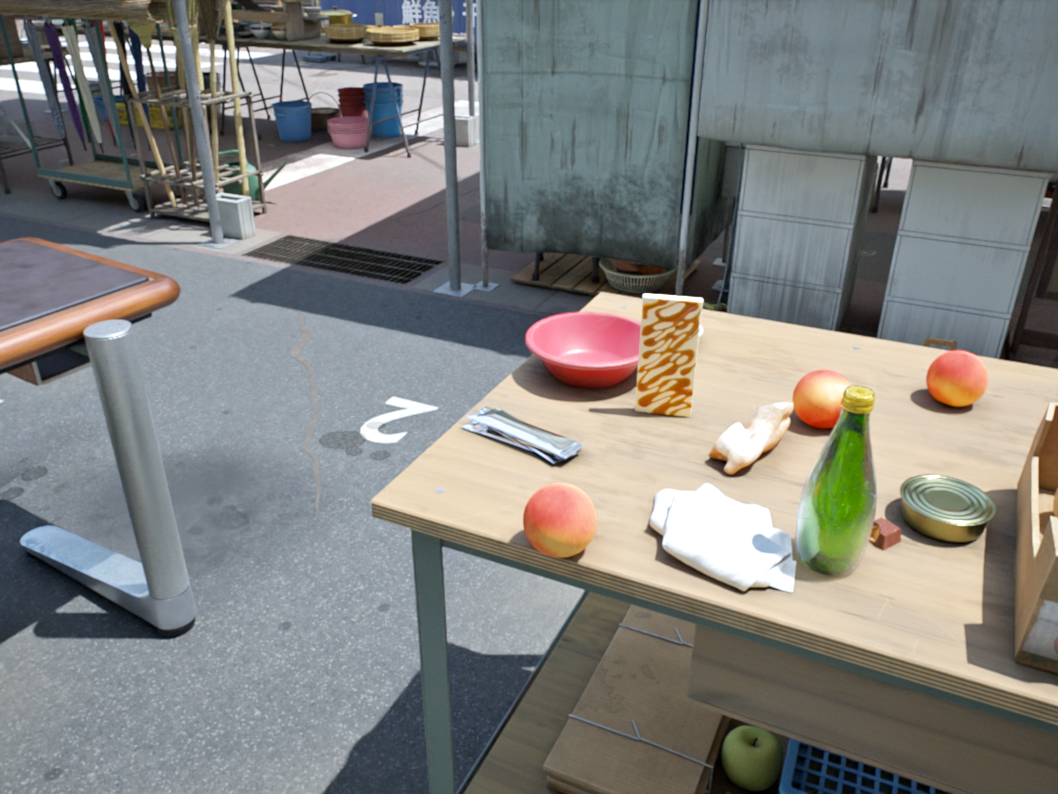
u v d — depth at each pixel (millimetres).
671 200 3245
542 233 3532
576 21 3120
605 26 3082
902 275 2979
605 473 1025
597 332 1304
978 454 1065
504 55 3285
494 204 3571
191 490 2411
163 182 4489
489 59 3316
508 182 3502
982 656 770
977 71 2543
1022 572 818
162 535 1795
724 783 1300
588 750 1287
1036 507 840
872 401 790
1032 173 2690
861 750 893
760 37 2747
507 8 3205
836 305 3117
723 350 1324
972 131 2608
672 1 2951
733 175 3517
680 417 1142
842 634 793
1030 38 2445
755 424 1038
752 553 863
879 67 2645
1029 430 1116
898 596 838
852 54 2658
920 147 2683
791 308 3191
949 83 2584
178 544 1842
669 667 1432
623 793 1224
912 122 2659
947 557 890
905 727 858
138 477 1720
